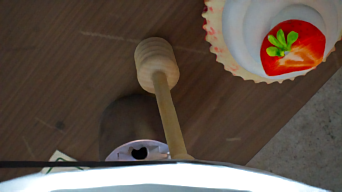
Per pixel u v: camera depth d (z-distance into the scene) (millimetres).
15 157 346
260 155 1254
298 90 348
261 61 259
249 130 356
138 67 308
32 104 332
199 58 331
